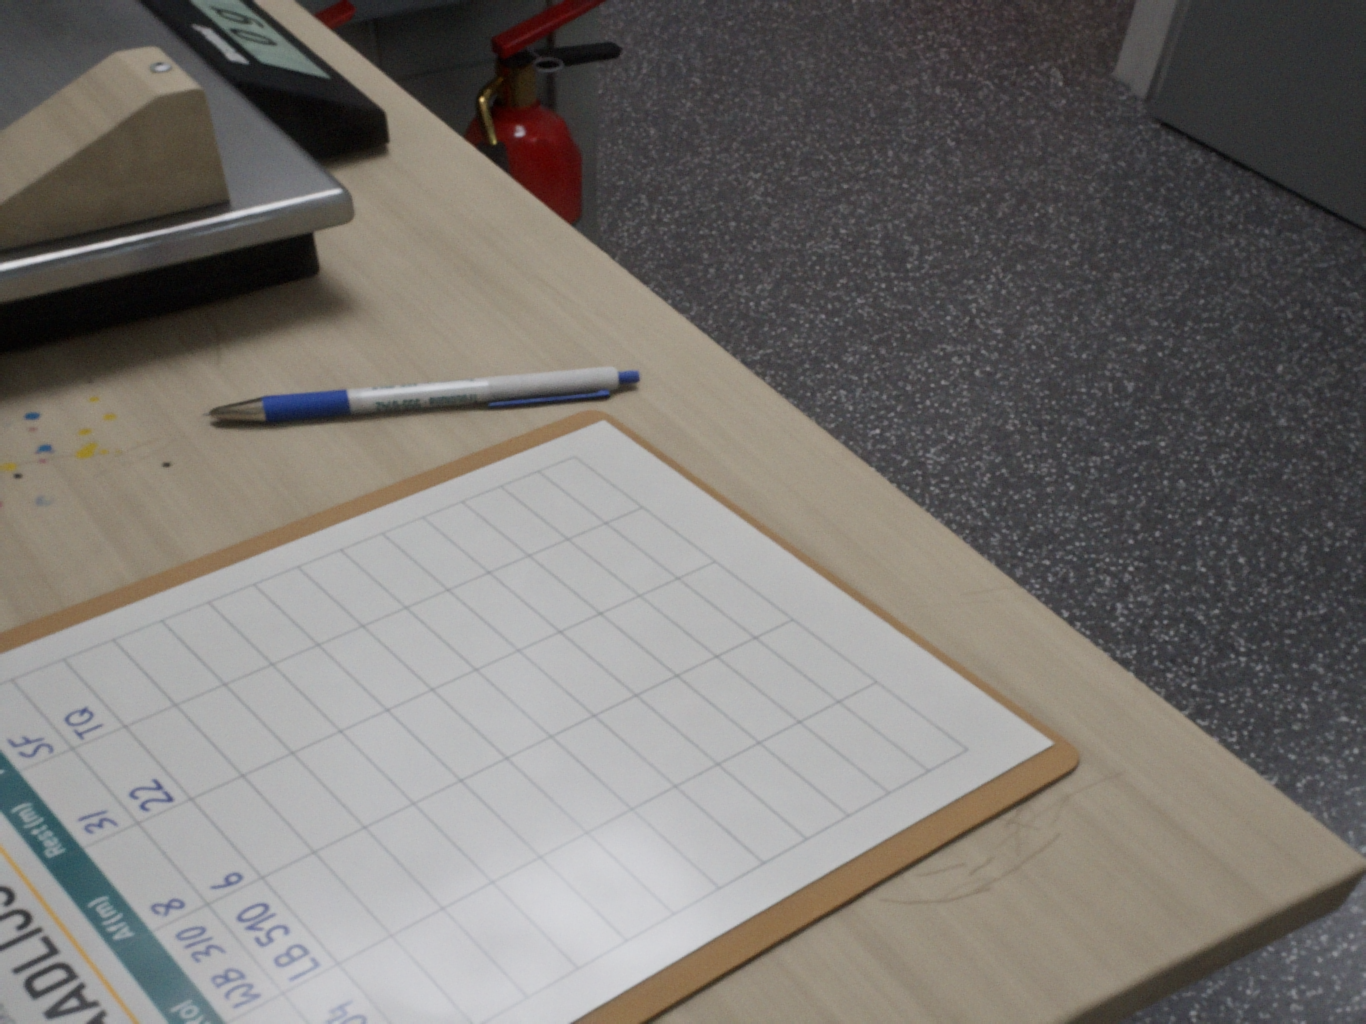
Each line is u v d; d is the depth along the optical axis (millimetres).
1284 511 1808
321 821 488
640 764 507
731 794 500
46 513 586
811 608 558
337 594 556
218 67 717
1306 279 2134
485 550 574
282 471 606
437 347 664
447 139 780
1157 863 491
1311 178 2241
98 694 521
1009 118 2415
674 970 456
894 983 459
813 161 2314
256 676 528
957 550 586
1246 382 1974
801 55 2535
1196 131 2362
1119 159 2339
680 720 520
